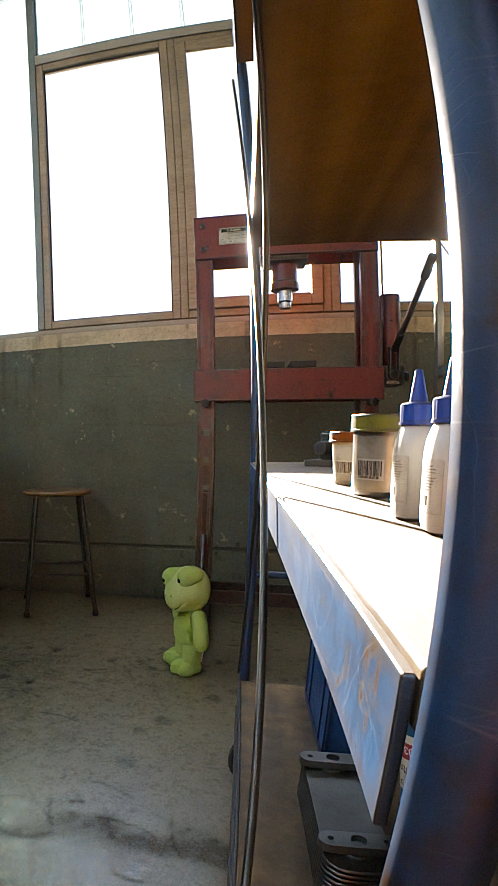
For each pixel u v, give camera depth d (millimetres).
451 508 98
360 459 480
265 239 565
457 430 95
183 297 2710
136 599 2967
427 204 840
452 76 79
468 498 93
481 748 93
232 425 2674
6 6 2741
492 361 85
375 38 448
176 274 2701
